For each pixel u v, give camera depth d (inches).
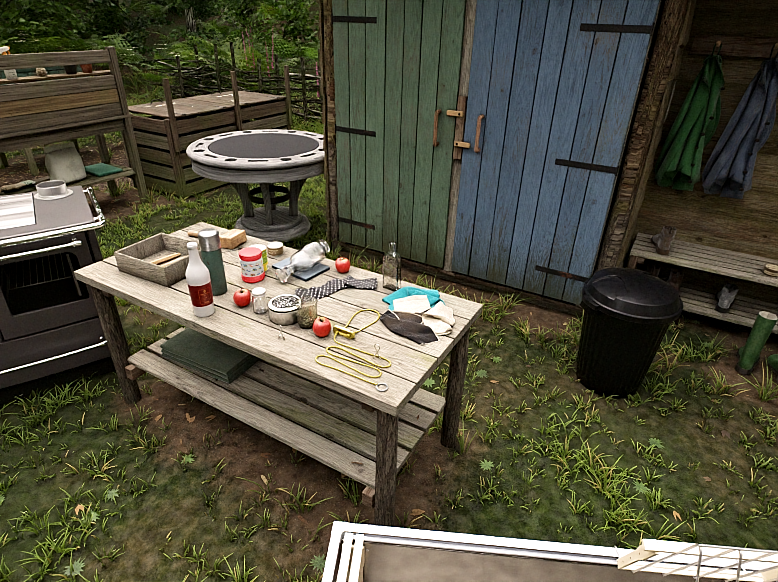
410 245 144.74
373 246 151.92
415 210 138.87
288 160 148.01
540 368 110.83
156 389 102.08
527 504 79.33
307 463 86.35
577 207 115.99
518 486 83.03
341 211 152.61
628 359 96.39
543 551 47.35
